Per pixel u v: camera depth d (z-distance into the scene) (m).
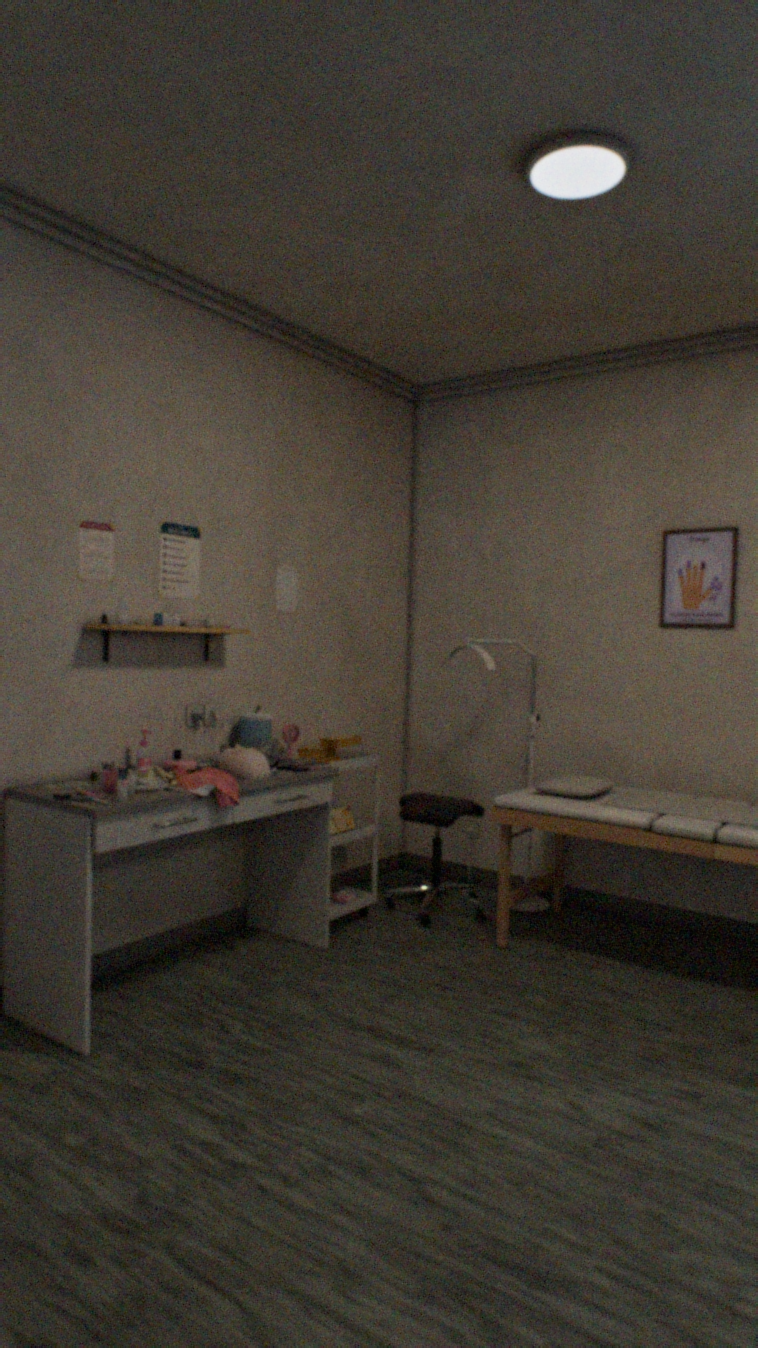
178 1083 2.448
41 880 2.715
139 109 2.265
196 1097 2.376
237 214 2.824
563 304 3.497
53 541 2.946
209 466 3.522
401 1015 2.941
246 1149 2.140
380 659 4.589
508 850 3.616
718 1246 1.830
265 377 3.769
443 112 2.244
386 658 4.635
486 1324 1.602
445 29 1.935
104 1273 1.703
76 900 2.605
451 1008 3.009
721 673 3.810
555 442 4.268
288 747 3.841
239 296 3.510
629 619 4.056
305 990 3.129
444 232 2.910
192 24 1.940
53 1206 1.900
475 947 3.623
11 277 2.773
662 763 3.972
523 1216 1.914
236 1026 2.821
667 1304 1.662
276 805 3.236
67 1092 2.379
